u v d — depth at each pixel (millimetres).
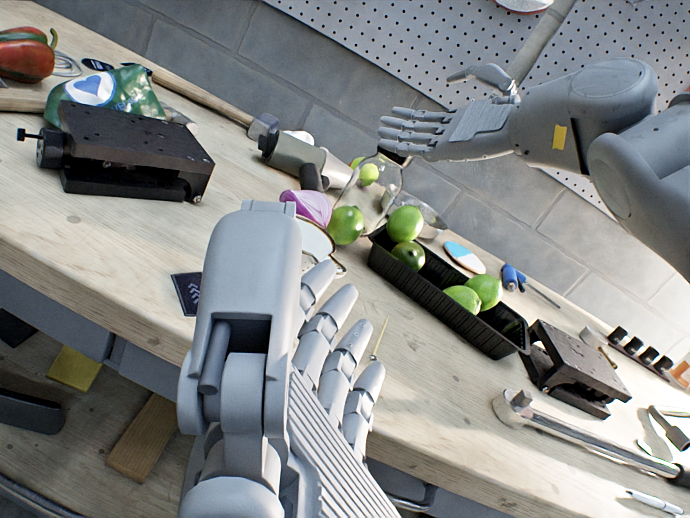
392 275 546
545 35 752
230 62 847
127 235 365
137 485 758
